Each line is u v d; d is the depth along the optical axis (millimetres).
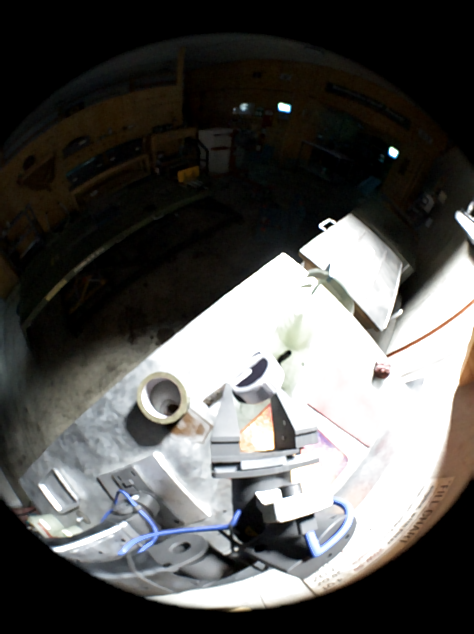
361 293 518
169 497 257
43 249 1720
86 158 1499
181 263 1646
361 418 361
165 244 1742
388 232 764
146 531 122
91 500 206
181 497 261
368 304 503
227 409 179
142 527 126
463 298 217
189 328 439
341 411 371
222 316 457
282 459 130
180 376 393
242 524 96
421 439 173
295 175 2874
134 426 335
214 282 1578
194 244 1754
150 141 1875
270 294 492
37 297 817
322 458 321
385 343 634
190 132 2102
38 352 1158
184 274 1596
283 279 516
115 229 1076
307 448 335
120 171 2292
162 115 1669
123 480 252
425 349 376
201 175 1462
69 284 1499
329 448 332
